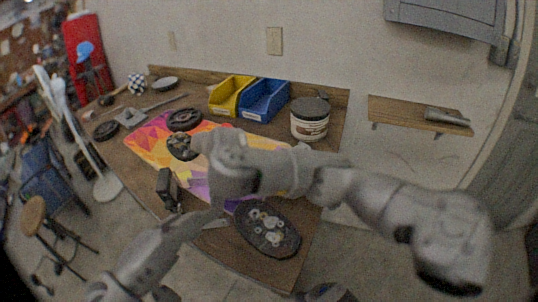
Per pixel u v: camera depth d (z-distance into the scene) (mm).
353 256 831
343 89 656
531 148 358
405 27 501
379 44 559
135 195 315
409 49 524
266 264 228
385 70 586
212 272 737
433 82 528
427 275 74
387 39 542
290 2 612
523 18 257
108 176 1186
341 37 600
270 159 208
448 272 57
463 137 540
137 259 100
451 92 509
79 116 591
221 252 241
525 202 405
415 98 578
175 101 739
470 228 67
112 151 429
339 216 1018
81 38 1113
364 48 585
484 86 438
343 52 619
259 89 724
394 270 685
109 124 522
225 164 182
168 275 649
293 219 308
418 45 506
